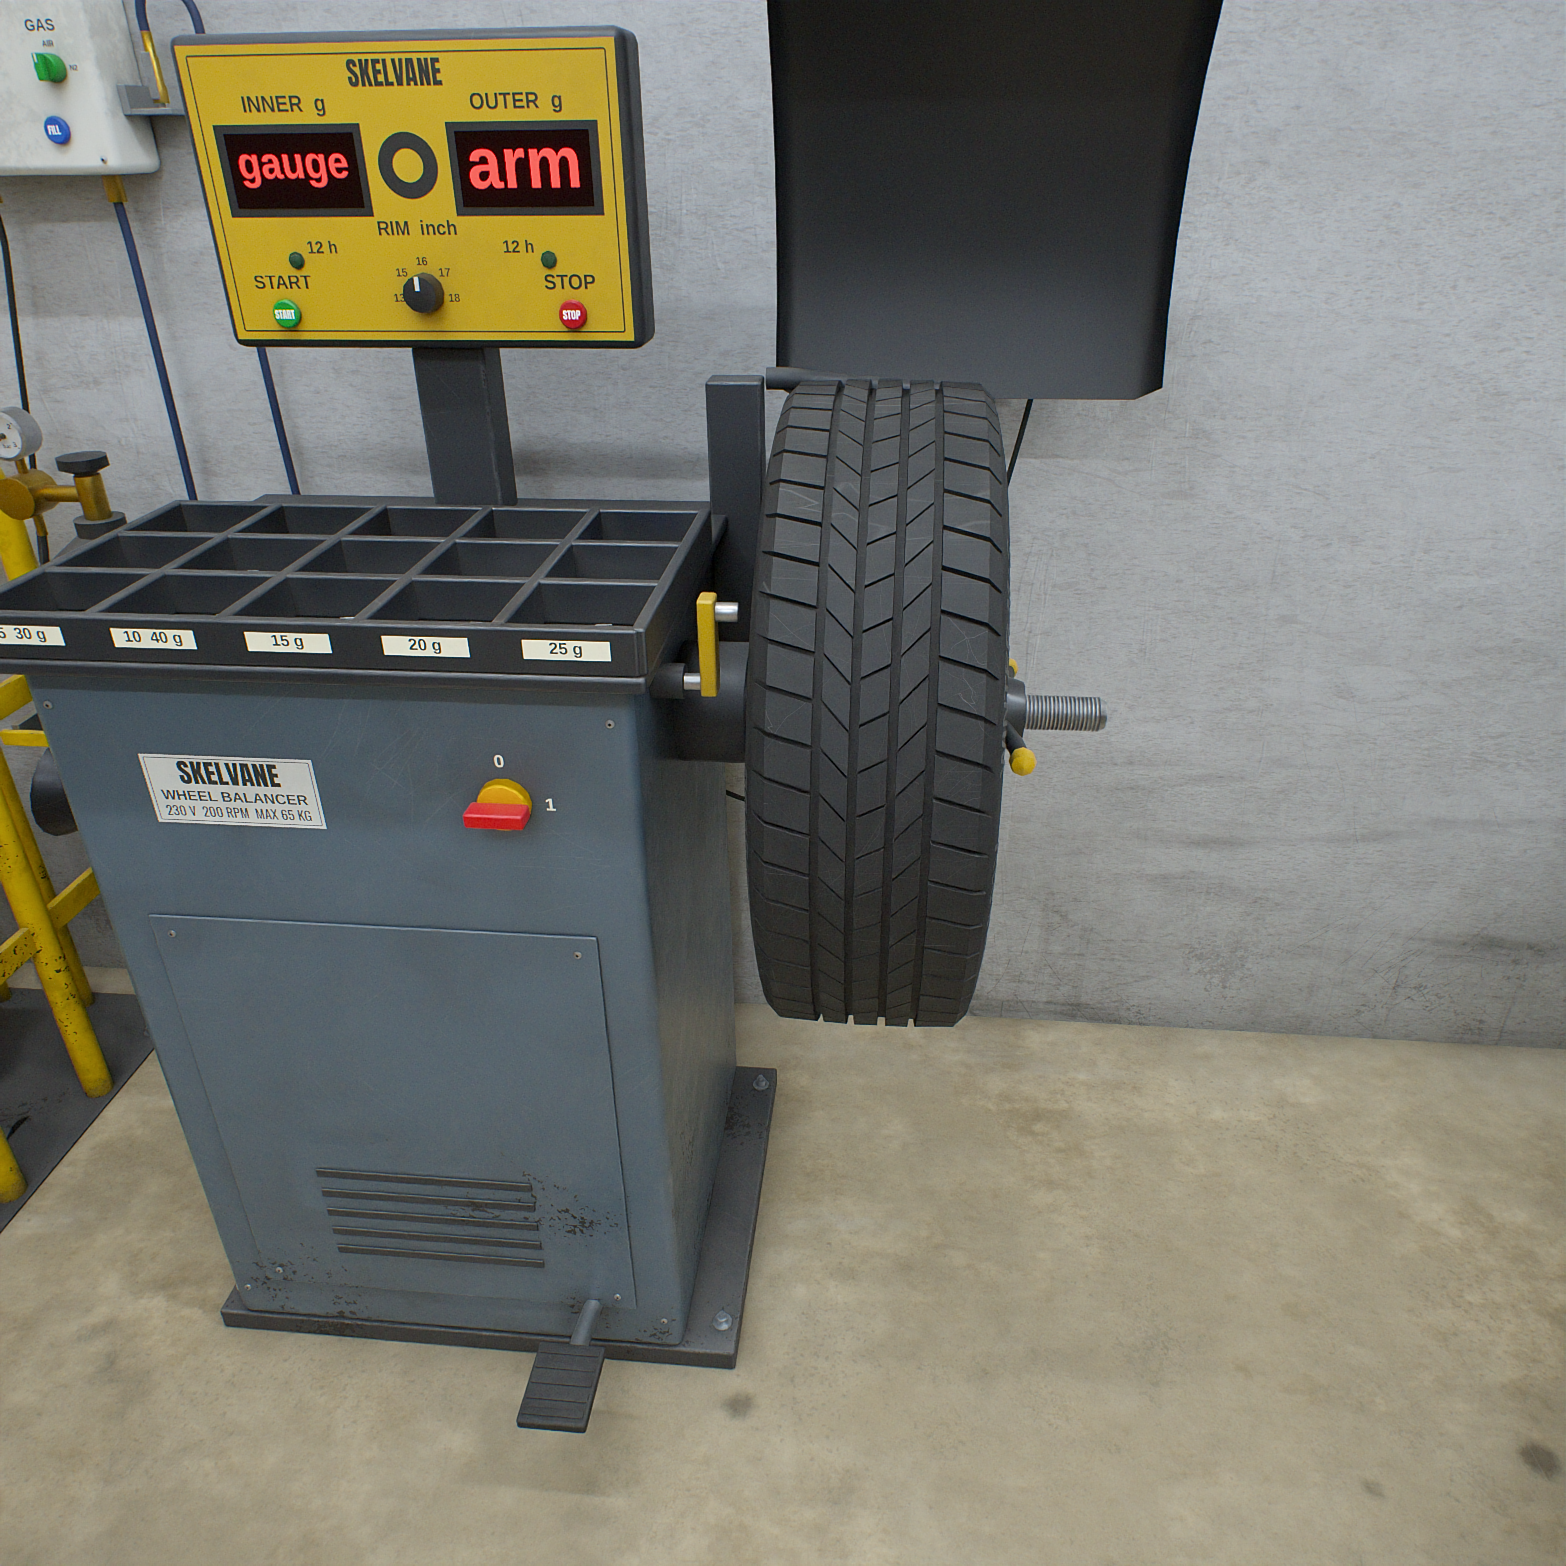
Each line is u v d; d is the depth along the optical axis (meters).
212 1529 1.219
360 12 1.321
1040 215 1.252
